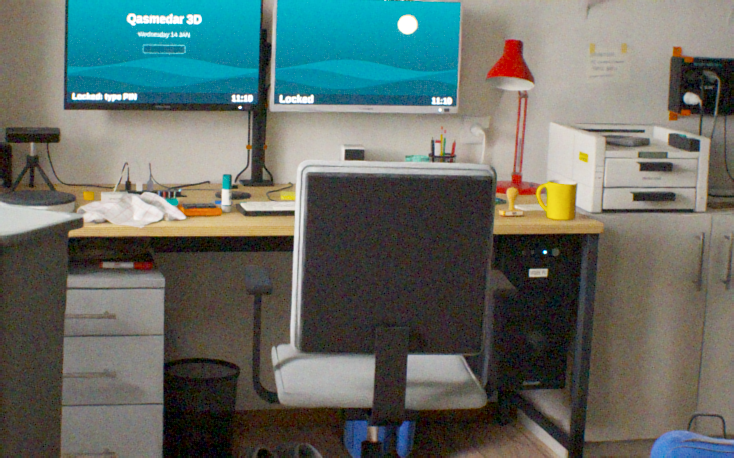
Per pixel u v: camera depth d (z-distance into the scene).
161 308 3.937
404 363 3.426
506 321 4.172
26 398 3.105
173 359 4.649
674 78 4.774
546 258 4.167
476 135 4.668
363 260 3.387
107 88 4.325
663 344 4.464
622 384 4.458
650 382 4.476
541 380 4.223
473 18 4.661
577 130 4.469
